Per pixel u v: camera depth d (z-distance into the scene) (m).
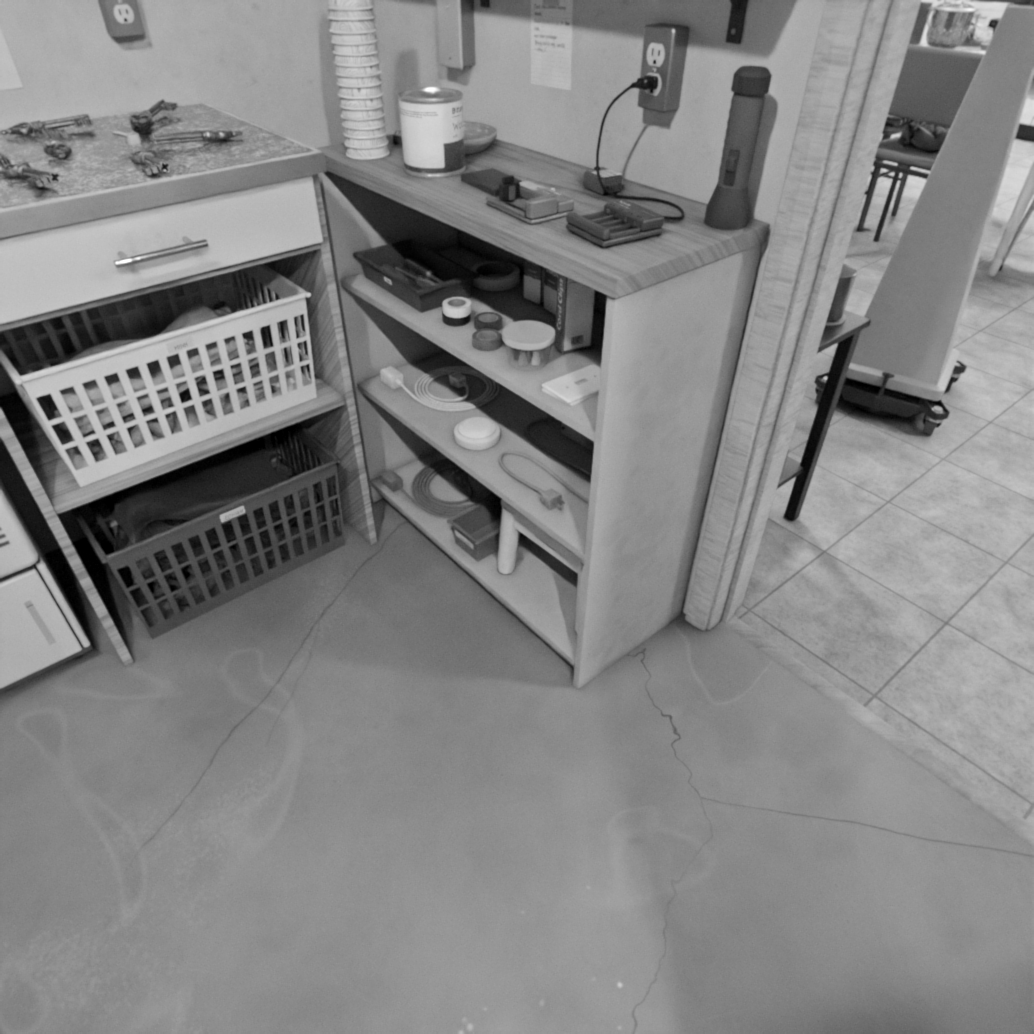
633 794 1.316
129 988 1.080
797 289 1.108
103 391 1.251
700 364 1.166
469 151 1.361
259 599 1.678
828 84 0.941
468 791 1.319
